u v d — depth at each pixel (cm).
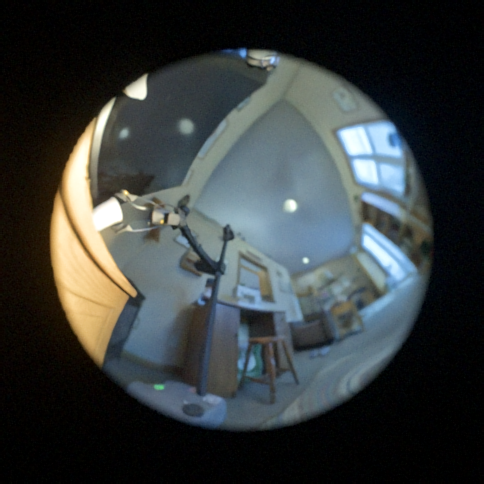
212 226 200.9
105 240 22.8
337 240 262.1
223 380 17.7
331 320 87.3
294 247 354.8
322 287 330.5
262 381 18.3
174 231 123.1
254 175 190.3
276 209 248.6
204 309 56.7
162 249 93.7
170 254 98.3
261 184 204.2
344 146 57.9
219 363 26.4
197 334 42.8
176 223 30.4
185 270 100.4
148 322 39.1
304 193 189.9
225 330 45.9
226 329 46.8
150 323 39.8
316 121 56.1
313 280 403.0
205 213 317.3
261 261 239.8
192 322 60.8
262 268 237.2
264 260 258.7
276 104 58.3
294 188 189.1
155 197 57.4
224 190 236.5
